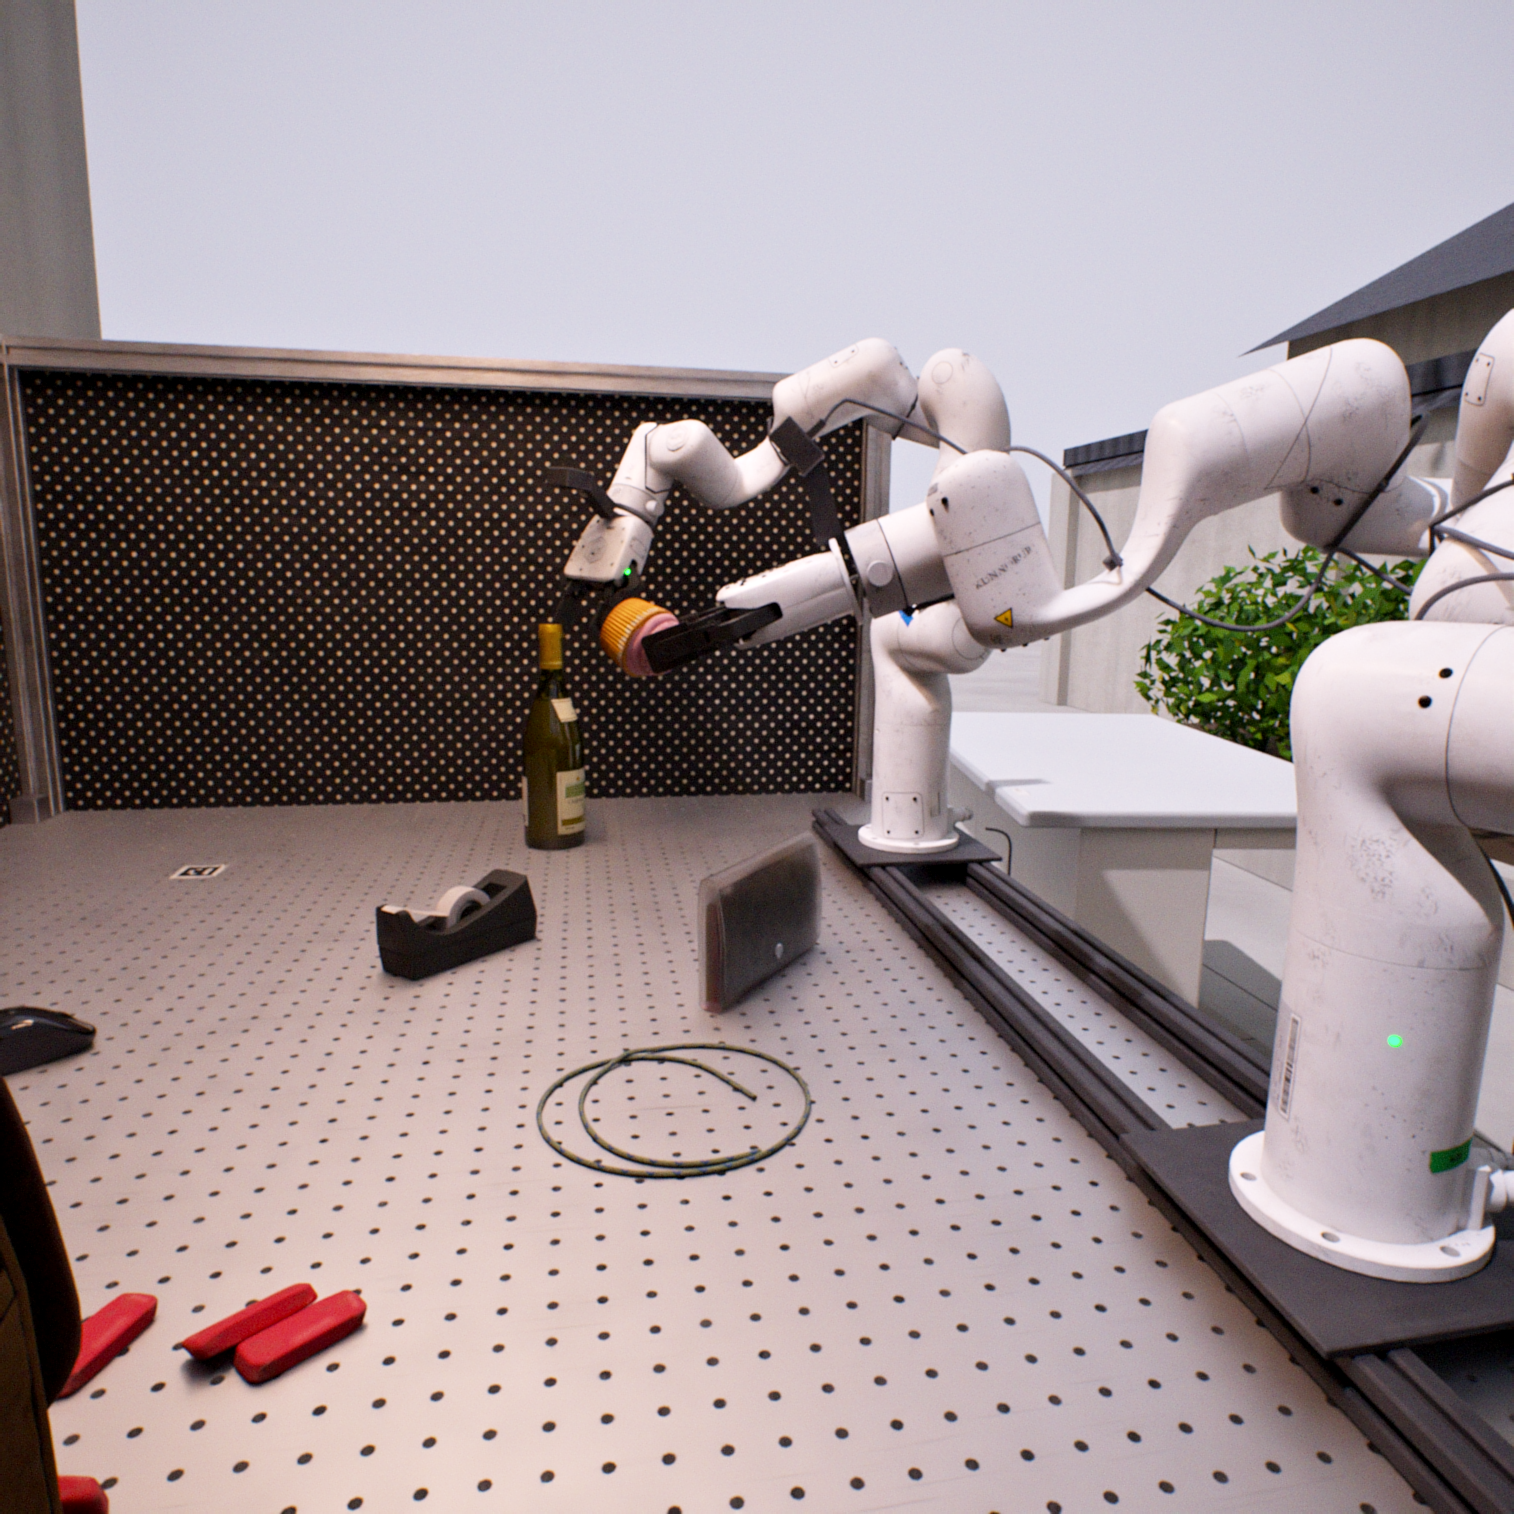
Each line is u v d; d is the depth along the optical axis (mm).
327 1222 567
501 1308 505
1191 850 1656
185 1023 811
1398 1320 453
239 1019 821
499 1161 631
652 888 1189
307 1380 455
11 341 1350
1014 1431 435
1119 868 1656
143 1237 550
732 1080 732
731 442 1596
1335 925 489
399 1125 670
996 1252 553
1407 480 722
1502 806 433
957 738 2340
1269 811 1644
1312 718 491
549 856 1314
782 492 1625
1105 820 1626
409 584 1540
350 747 1564
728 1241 559
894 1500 401
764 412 1598
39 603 1434
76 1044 753
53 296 1994
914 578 784
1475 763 432
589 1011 856
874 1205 594
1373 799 475
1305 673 504
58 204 2015
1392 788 468
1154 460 707
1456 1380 464
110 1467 407
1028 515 704
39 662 1430
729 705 1668
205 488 1462
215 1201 583
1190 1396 454
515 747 1613
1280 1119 527
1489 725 426
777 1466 416
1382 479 687
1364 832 476
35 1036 730
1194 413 681
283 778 1553
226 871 1221
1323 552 745
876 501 1626
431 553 1539
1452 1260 479
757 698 1675
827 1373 466
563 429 1544
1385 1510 397
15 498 1383
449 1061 760
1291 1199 520
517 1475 409
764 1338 487
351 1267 531
